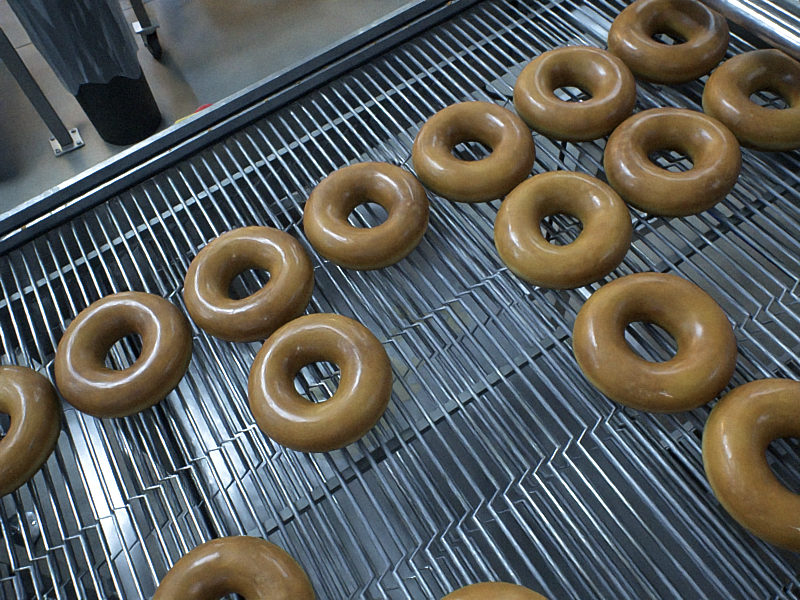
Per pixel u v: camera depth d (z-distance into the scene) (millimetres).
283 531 348
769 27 406
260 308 390
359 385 355
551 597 315
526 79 461
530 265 386
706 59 455
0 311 462
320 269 653
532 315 396
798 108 414
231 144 532
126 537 499
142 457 445
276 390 363
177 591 312
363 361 362
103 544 358
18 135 1957
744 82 434
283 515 356
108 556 355
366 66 550
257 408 361
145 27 2023
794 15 465
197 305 400
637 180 405
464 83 635
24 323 551
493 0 575
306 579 318
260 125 534
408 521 342
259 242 419
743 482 303
